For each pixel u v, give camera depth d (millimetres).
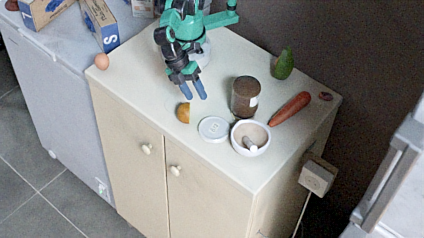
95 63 1412
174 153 1387
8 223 2140
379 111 1707
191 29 1363
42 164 2340
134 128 1463
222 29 1582
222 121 1335
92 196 2248
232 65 1484
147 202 1775
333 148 1989
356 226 954
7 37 1813
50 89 1833
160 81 1431
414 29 1422
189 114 1305
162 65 1470
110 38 1553
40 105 2027
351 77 1700
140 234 2145
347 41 1618
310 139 1391
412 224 841
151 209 1792
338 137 1930
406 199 814
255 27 1868
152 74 1446
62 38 1638
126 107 1401
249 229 1395
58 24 1680
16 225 2137
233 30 1961
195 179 1398
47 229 2134
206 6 1838
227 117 1360
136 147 1539
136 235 2141
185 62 1185
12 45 1828
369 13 1495
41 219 2162
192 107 1376
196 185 1418
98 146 1854
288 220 1835
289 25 1747
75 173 2282
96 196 2249
